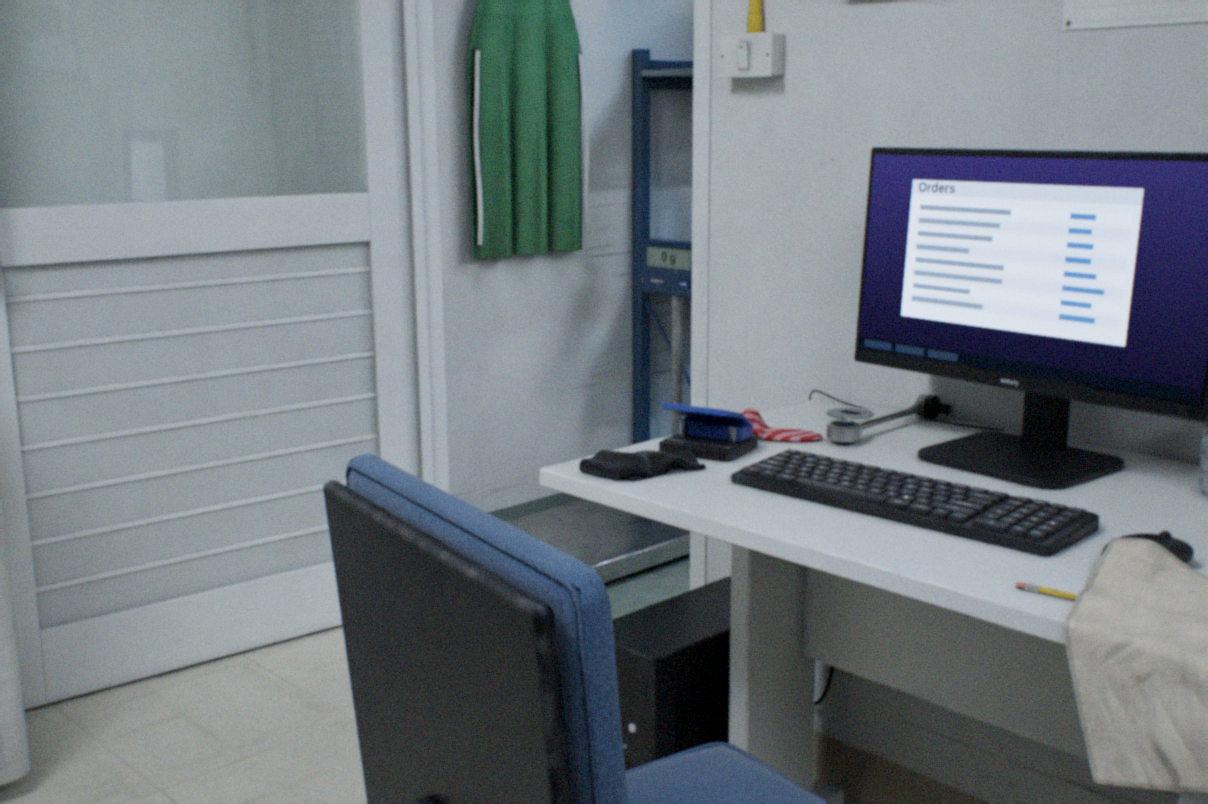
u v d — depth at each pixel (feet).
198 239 9.126
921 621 6.542
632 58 12.535
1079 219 5.516
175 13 9.428
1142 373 5.354
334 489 3.981
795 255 7.436
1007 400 6.608
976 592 4.397
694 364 8.114
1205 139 5.730
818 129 7.190
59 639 9.005
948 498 5.218
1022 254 5.732
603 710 3.083
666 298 13.399
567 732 3.160
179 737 8.579
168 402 9.232
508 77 11.436
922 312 6.157
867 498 5.256
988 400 6.685
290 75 10.117
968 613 4.404
